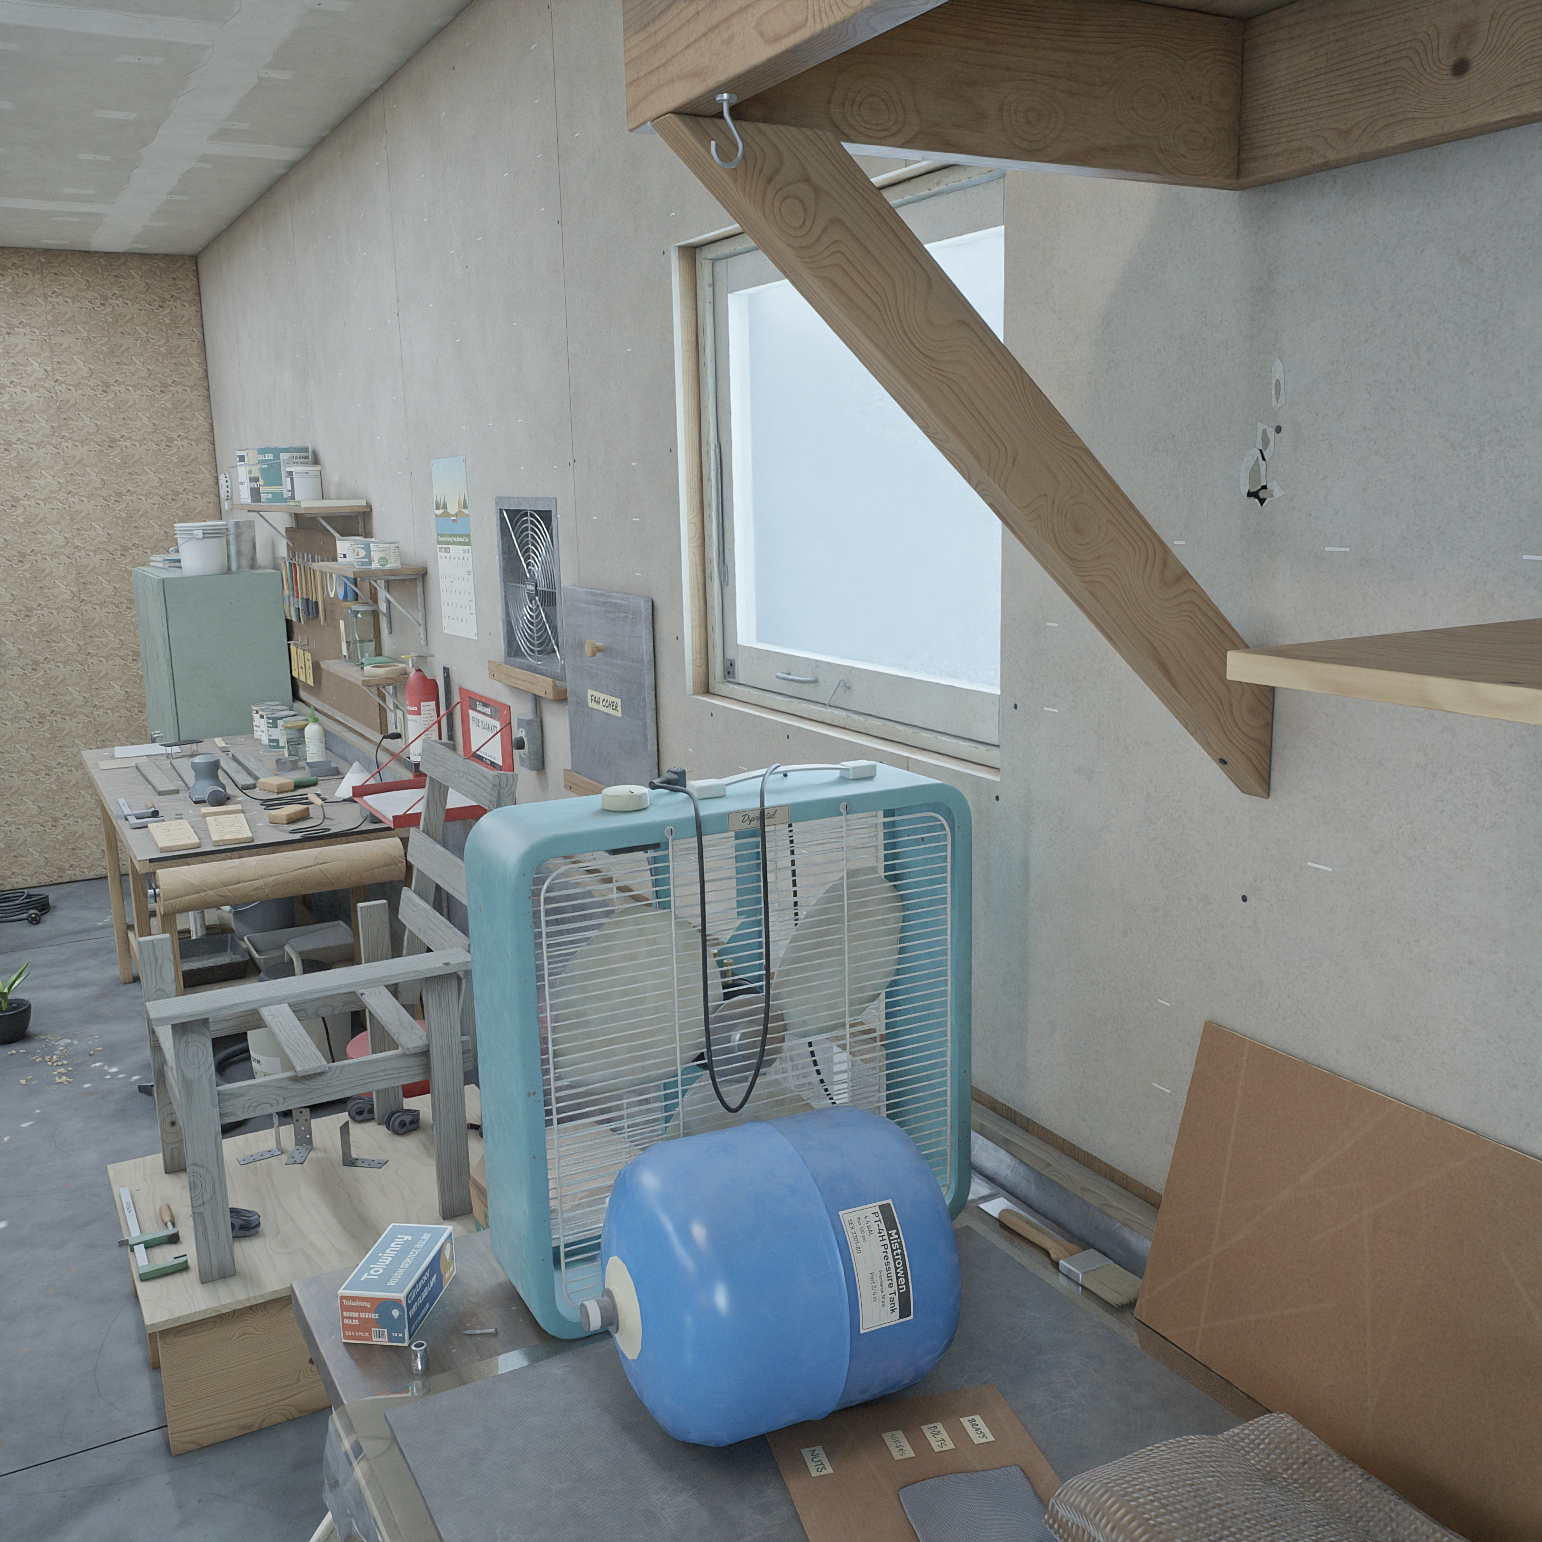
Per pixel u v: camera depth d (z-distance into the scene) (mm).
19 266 6311
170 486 6744
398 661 4337
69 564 6596
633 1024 1601
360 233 4190
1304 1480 1236
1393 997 1373
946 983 1808
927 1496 1308
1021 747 1817
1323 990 1445
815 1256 1321
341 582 4691
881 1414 1438
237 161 4711
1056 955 1805
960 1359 1530
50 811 6729
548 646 3257
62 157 4599
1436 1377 1303
